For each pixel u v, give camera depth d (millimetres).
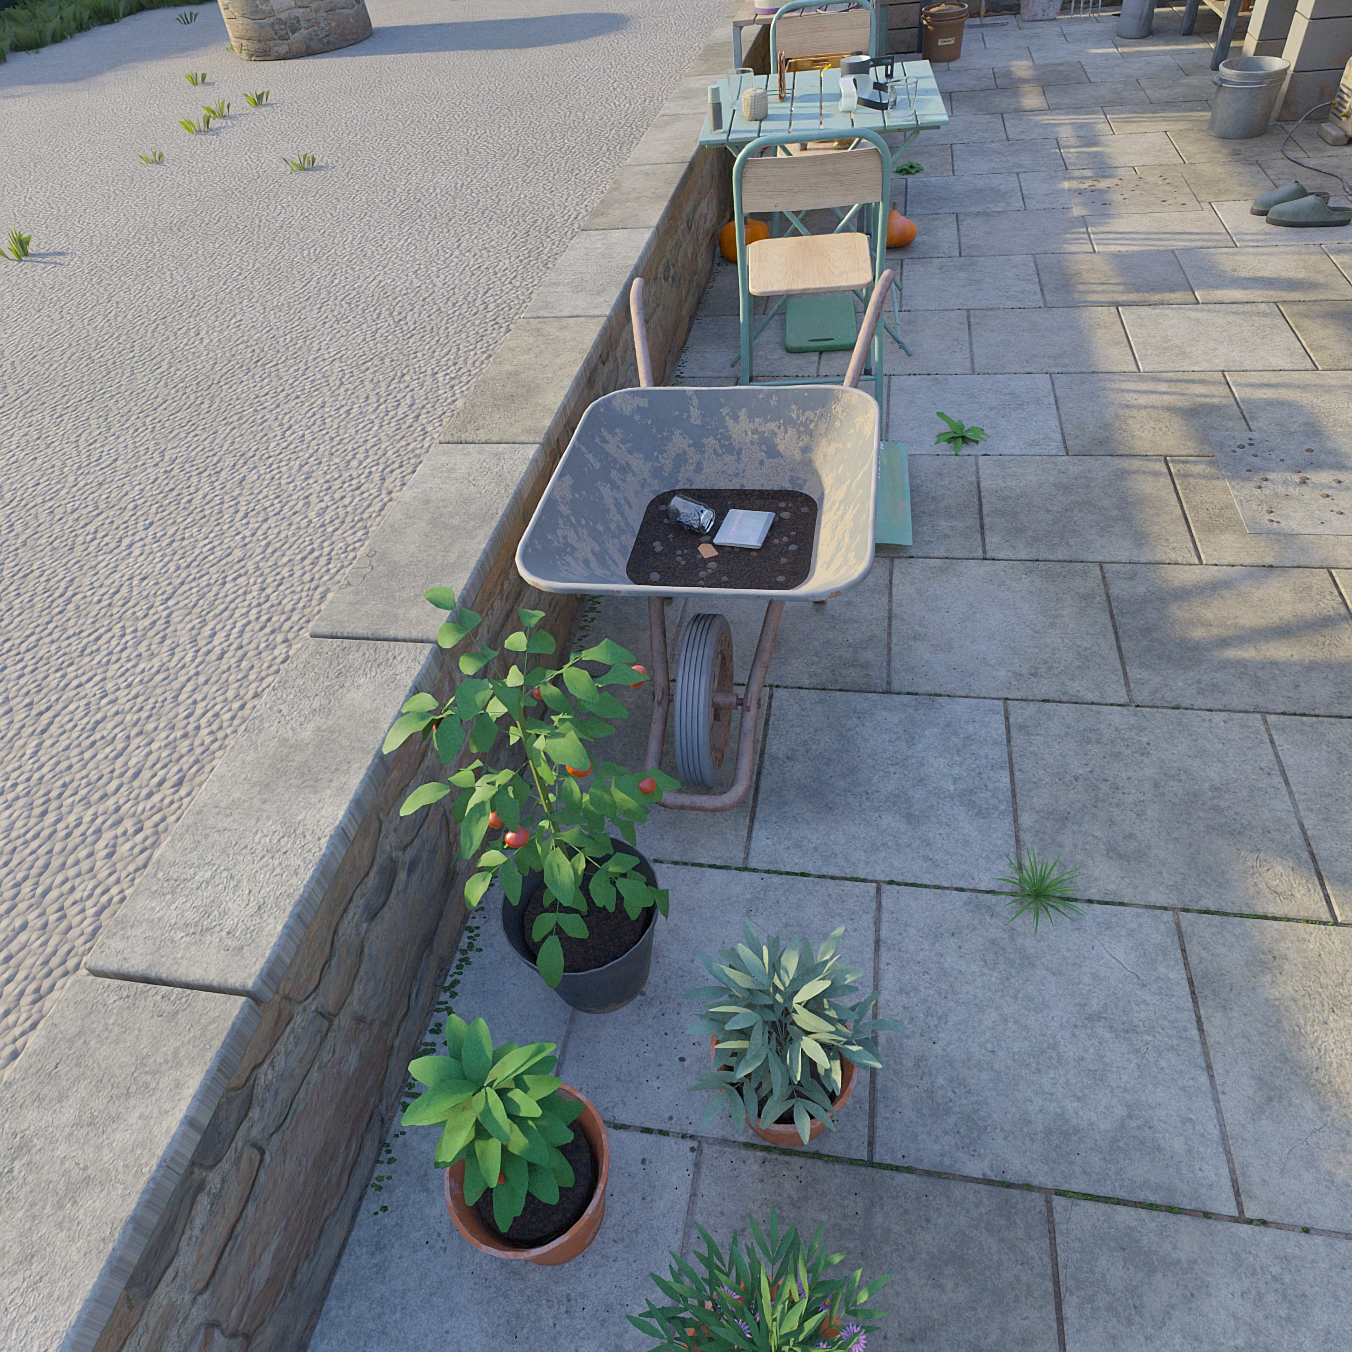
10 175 6203
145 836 1951
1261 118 4207
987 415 2786
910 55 6012
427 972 1603
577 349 2255
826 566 1723
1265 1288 1201
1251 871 1626
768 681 2081
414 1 9891
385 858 1453
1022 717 1930
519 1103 1021
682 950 1628
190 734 2159
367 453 3021
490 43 7789
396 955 1476
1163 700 1924
